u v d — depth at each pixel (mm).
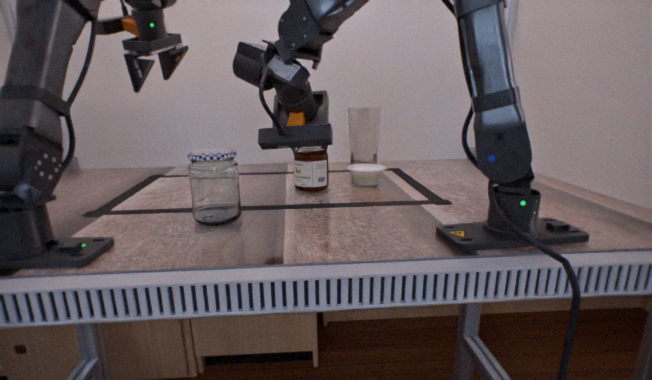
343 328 1658
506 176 487
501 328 1642
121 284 416
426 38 1025
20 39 485
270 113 584
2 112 459
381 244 508
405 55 1033
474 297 456
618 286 464
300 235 544
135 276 434
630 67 666
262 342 1362
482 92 477
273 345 1368
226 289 428
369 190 785
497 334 1602
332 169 1001
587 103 762
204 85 1016
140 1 729
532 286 454
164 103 1021
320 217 621
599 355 1471
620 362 1434
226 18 975
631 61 664
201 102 1027
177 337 1313
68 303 416
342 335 1610
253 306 437
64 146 1032
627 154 676
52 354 1301
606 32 713
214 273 439
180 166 1071
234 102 1034
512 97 461
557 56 842
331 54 1019
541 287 455
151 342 1312
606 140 719
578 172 792
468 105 1084
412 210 651
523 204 485
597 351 1494
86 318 422
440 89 1066
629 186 674
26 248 458
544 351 1495
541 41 894
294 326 1352
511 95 461
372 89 1052
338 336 1604
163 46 779
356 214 633
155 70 997
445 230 526
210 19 973
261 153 1078
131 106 1017
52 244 493
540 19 895
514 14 987
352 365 1432
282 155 1084
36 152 452
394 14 1003
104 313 425
